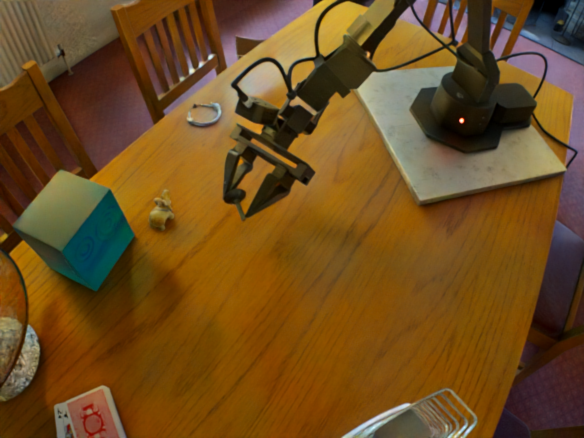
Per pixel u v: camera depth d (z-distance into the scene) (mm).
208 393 503
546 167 749
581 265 1014
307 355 539
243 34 2369
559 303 894
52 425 460
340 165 746
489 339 555
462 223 678
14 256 606
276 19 2496
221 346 542
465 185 709
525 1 1136
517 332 561
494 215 691
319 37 1015
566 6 2487
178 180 712
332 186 716
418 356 540
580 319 1336
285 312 575
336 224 668
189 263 616
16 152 1746
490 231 670
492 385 514
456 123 762
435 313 579
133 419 476
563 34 2600
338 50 567
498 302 590
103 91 2016
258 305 580
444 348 547
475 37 637
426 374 525
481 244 653
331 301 587
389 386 515
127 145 1780
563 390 1179
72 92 2013
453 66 942
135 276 598
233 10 2561
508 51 1273
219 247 635
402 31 1060
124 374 510
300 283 603
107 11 2177
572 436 617
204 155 750
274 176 565
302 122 575
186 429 474
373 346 548
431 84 888
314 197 700
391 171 742
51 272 594
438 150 759
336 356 539
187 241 639
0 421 453
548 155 771
